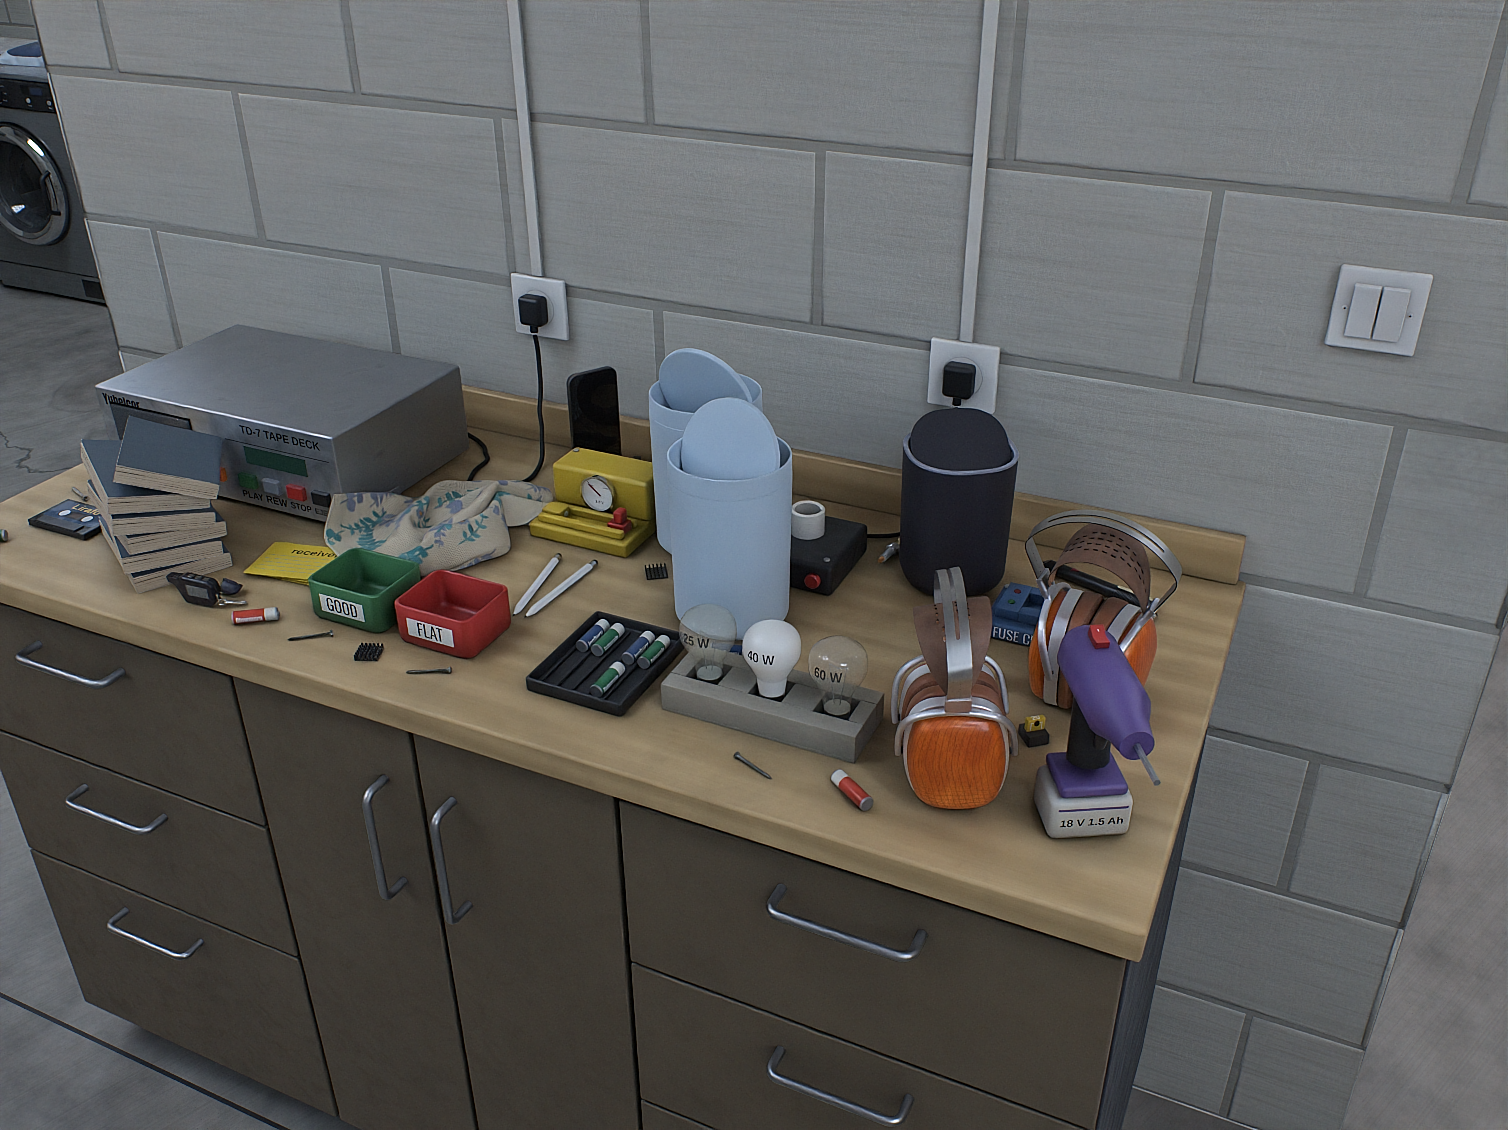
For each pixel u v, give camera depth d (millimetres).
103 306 5138
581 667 1411
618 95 1630
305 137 1869
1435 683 1526
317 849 1578
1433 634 1501
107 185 2080
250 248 2011
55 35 1982
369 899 1579
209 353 1857
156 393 1734
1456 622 1485
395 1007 1667
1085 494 1606
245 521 1708
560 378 1870
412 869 1513
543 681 1368
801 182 1579
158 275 2122
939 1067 1284
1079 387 1547
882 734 1314
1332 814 1661
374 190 1859
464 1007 1598
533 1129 1658
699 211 1655
